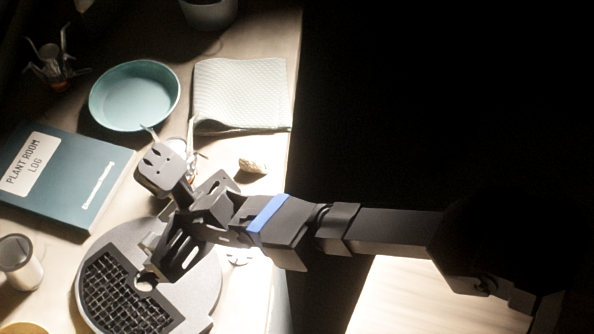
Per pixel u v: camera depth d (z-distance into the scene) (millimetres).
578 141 2423
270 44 1461
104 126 1348
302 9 1506
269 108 1371
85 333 1170
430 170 2398
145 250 1088
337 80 2607
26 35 1507
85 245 1253
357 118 2519
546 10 2733
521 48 2642
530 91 2540
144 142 1356
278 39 1466
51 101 1420
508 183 2356
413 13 2754
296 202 911
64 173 1311
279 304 1391
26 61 1479
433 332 1172
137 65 1428
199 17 1452
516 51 2635
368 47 2678
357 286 2205
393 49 2667
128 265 1213
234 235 943
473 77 2584
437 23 2722
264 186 1294
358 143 2467
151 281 1212
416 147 2446
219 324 1168
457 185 2363
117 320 1175
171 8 1528
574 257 737
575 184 2340
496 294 739
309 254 878
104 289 1206
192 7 1432
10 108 1418
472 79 2579
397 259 1242
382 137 2474
